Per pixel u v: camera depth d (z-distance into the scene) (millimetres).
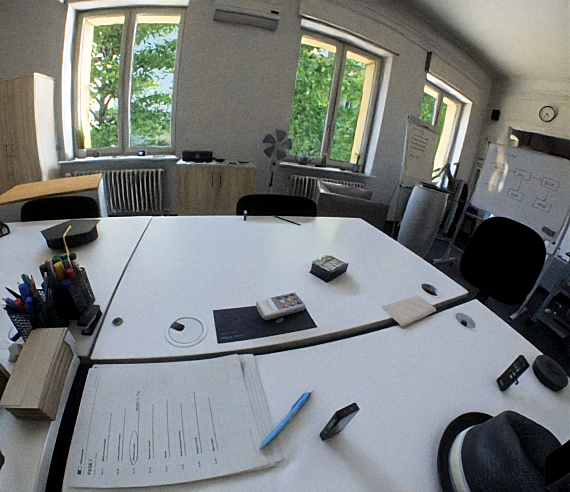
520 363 328
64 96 1753
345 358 450
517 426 196
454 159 3907
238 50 2131
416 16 2186
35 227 719
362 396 368
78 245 638
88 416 239
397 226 3951
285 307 524
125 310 461
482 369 417
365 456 266
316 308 581
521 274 856
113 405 271
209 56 2080
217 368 383
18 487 97
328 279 689
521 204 1602
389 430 305
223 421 296
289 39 2198
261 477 231
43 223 764
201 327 466
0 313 322
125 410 270
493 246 1000
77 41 1583
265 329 492
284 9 1986
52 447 174
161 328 441
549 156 1265
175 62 2147
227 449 258
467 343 501
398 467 245
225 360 400
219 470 228
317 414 332
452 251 3225
